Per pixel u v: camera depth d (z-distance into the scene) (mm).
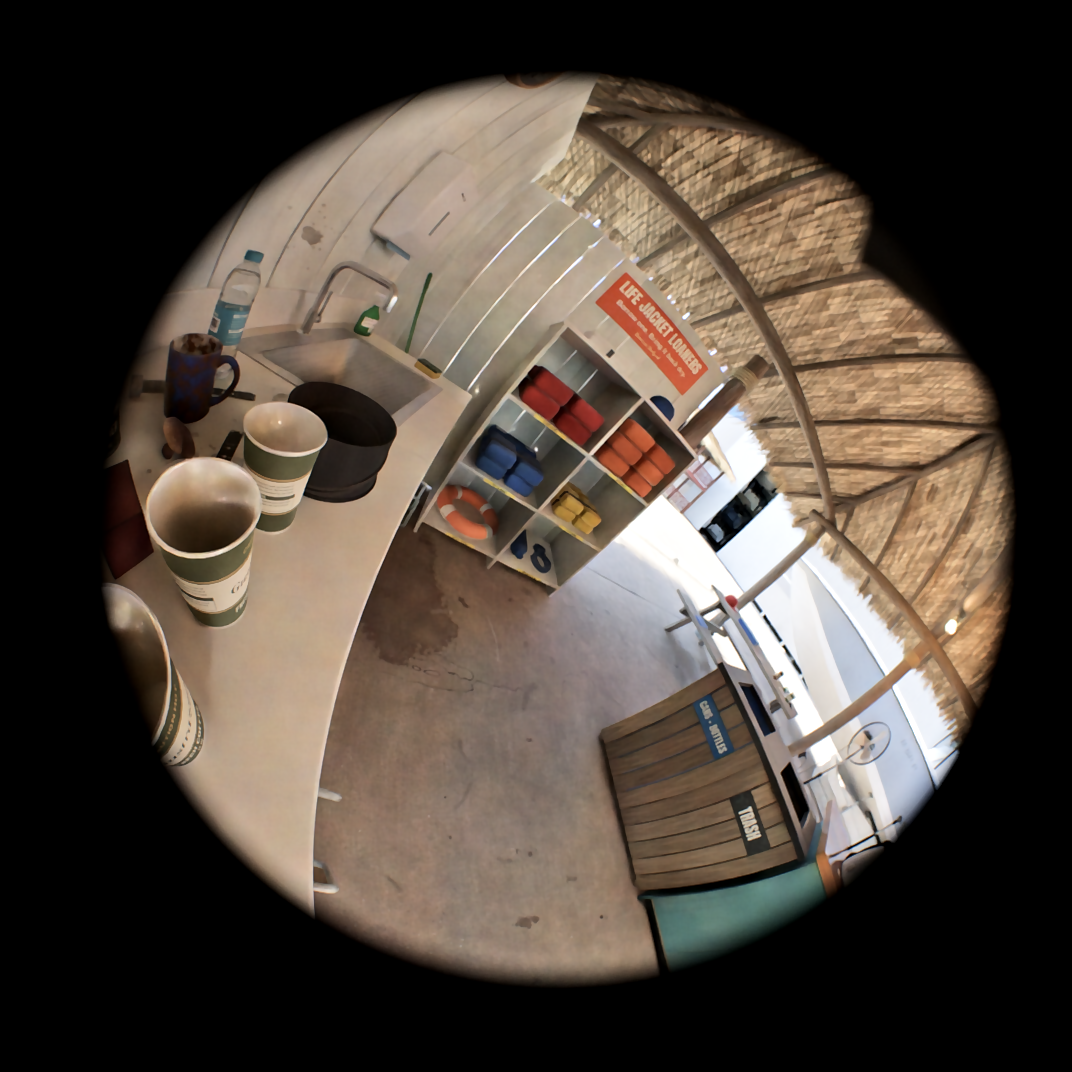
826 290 1032
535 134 465
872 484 2176
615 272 1325
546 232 1134
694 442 1957
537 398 1301
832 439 2173
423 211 454
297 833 69
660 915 484
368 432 376
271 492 177
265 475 163
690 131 494
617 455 1552
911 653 1397
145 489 89
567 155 943
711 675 1136
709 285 1635
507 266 1243
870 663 2712
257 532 194
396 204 414
